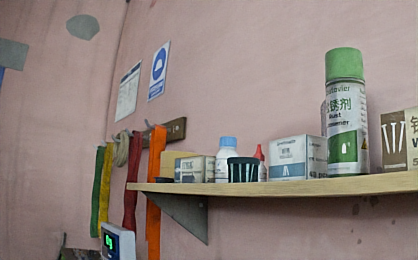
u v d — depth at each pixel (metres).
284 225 0.758
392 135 0.415
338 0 0.763
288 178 0.566
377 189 0.332
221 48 1.116
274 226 0.781
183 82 1.288
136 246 1.429
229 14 1.124
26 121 1.744
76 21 2.103
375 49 0.664
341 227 0.643
